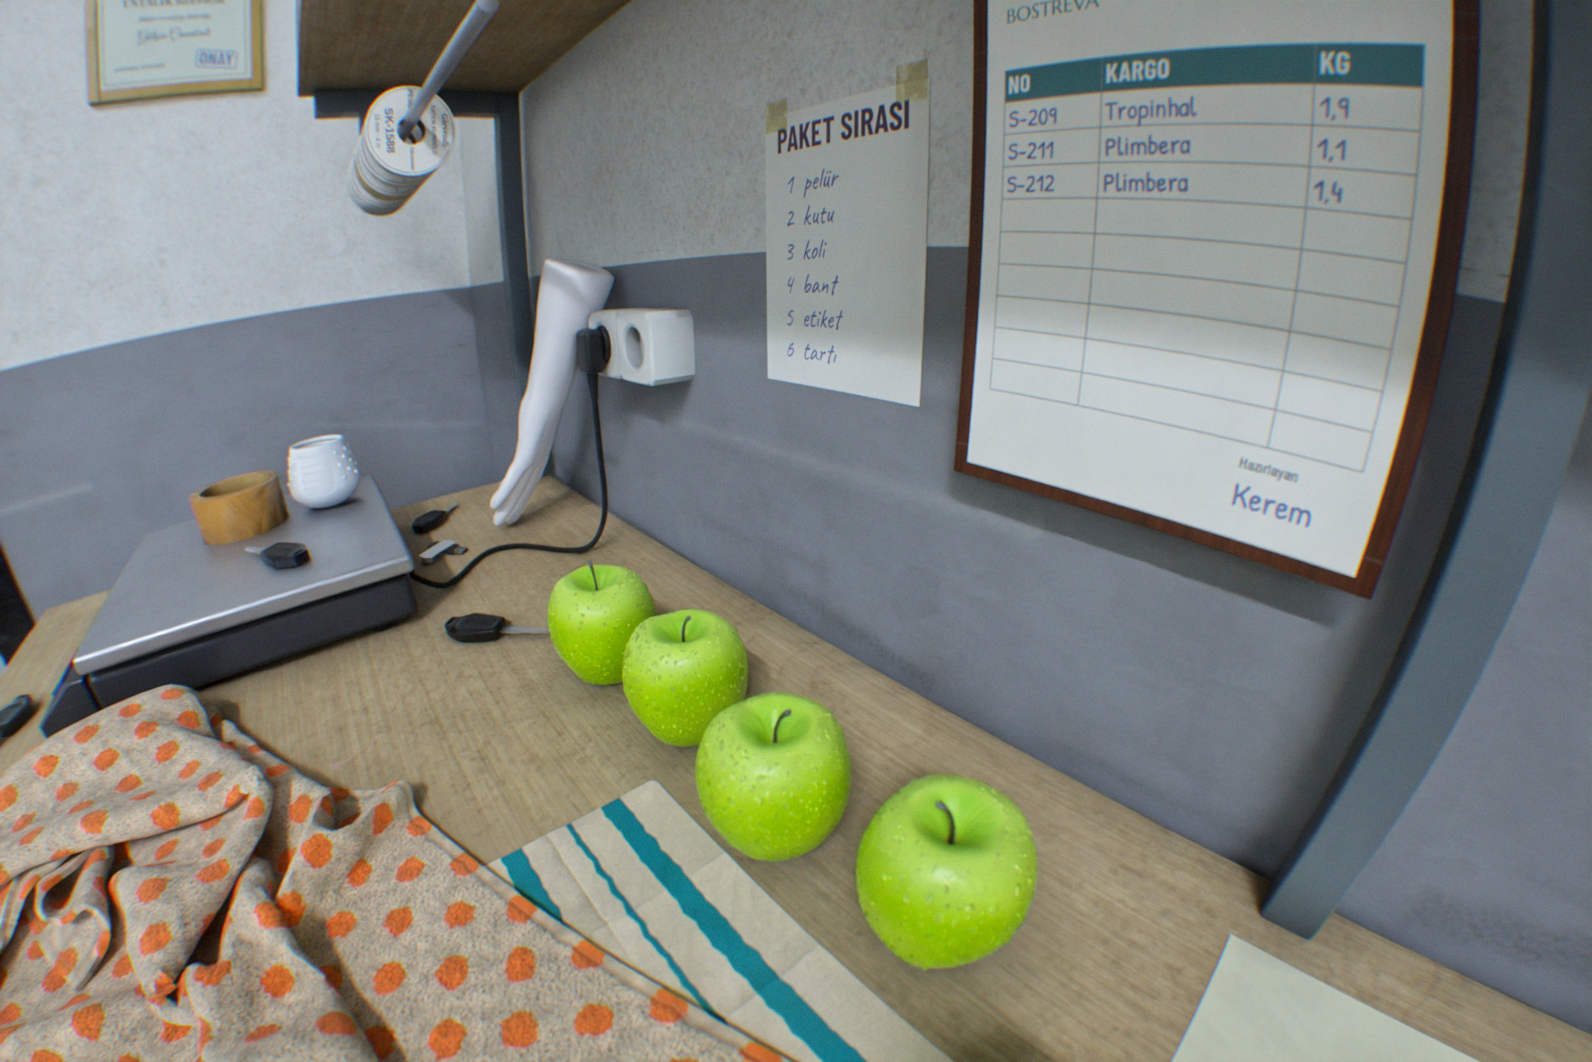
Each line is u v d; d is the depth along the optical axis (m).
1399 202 0.153
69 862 0.198
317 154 0.812
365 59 0.485
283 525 0.539
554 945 0.241
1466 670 0.159
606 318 0.571
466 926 0.244
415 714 0.394
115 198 0.609
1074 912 0.261
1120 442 0.266
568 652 0.405
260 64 0.681
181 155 0.660
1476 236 0.149
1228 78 0.182
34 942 0.165
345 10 0.375
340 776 0.329
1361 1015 0.178
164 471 0.783
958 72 0.291
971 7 0.271
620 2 0.465
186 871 0.211
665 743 0.384
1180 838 0.294
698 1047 0.202
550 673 0.450
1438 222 0.145
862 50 0.330
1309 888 0.218
